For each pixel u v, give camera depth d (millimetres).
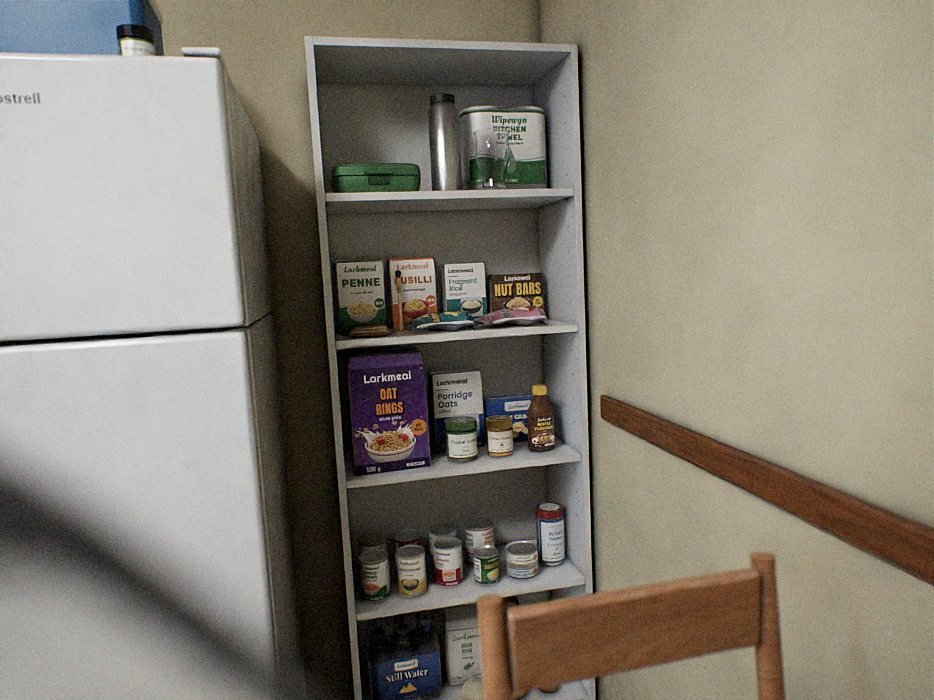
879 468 786
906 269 729
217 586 1119
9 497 74
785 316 927
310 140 1708
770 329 960
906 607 762
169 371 1065
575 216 1577
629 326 1409
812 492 878
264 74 1666
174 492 1087
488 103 1781
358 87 1700
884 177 748
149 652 71
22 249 999
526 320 1618
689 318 1173
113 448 1058
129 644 70
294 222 1721
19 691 57
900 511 761
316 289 1752
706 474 1156
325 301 1465
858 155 782
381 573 1614
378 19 1714
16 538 70
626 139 1359
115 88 1004
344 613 1866
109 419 1052
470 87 1765
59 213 1005
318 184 1435
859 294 796
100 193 1014
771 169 933
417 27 1738
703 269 1118
